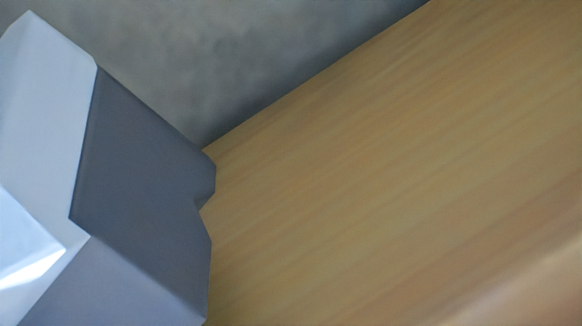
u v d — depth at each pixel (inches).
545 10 3.82
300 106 4.20
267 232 3.75
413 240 3.35
